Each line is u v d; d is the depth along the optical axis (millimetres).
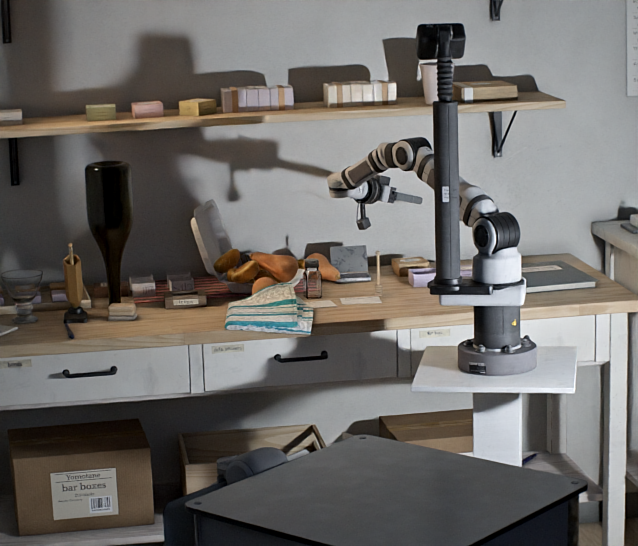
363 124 4715
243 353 4207
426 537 2533
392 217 4781
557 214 4861
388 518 2614
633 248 4549
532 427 4977
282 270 4450
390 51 4687
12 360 4112
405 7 4670
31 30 4511
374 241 4785
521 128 4793
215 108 4502
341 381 4284
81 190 4619
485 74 4745
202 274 4721
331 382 4280
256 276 4486
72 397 4156
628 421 5026
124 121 4398
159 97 4605
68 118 4495
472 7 4701
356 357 4258
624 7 4775
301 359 4196
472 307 4293
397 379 4308
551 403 4885
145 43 4570
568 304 4292
